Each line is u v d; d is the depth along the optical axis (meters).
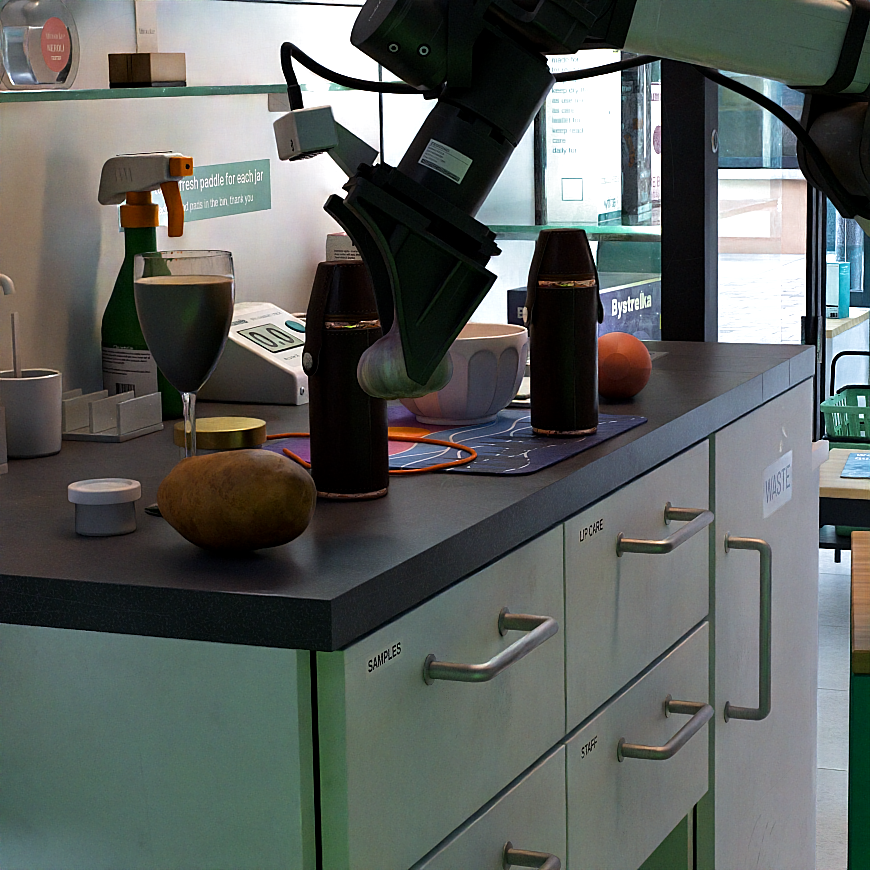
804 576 2.333
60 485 1.601
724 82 1.458
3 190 1.792
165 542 1.397
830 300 6.767
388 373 1.350
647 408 1.911
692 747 1.955
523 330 1.840
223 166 2.136
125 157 1.886
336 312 1.500
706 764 2.001
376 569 1.309
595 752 1.698
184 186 2.067
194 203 2.086
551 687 1.596
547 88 1.364
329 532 1.418
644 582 1.798
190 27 2.065
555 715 1.607
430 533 1.409
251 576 1.297
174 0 2.035
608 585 1.710
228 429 1.549
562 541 1.604
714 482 1.988
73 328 1.899
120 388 1.907
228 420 1.590
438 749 1.399
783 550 2.240
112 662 1.296
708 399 1.956
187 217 2.074
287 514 1.322
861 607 1.557
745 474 2.085
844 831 3.563
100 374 1.944
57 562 1.345
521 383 2.000
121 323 1.897
